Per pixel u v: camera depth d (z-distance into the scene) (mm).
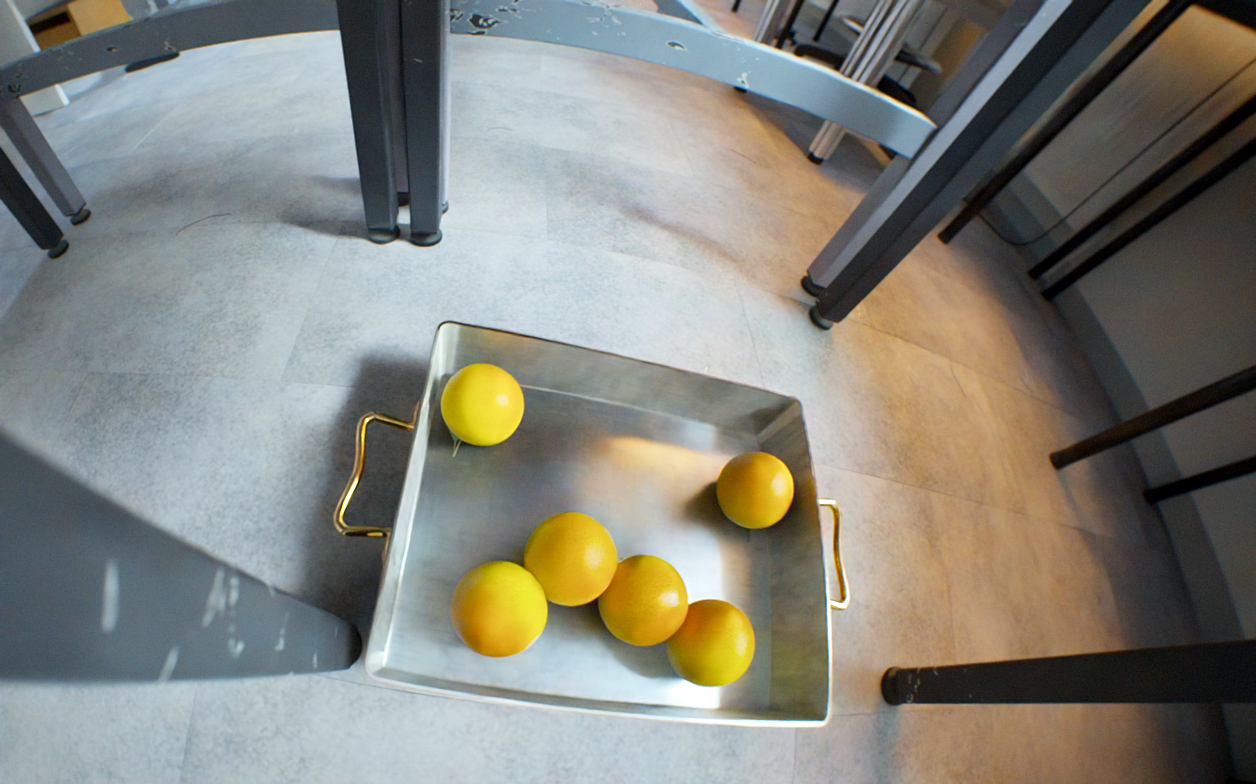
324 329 522
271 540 430
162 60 993
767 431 443
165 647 100
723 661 309
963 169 254
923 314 564
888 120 293
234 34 371
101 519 75
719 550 416
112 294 569
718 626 319
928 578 395
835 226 642
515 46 915
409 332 517
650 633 331
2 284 609
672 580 332
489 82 802
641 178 653
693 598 400
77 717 365
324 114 747
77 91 996
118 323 545
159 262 588
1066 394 514
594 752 356
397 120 477
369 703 377
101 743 357
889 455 457
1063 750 289
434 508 437
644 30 311
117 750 355
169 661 102
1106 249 453
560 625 395
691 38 304
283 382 496
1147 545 381
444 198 568
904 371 511
